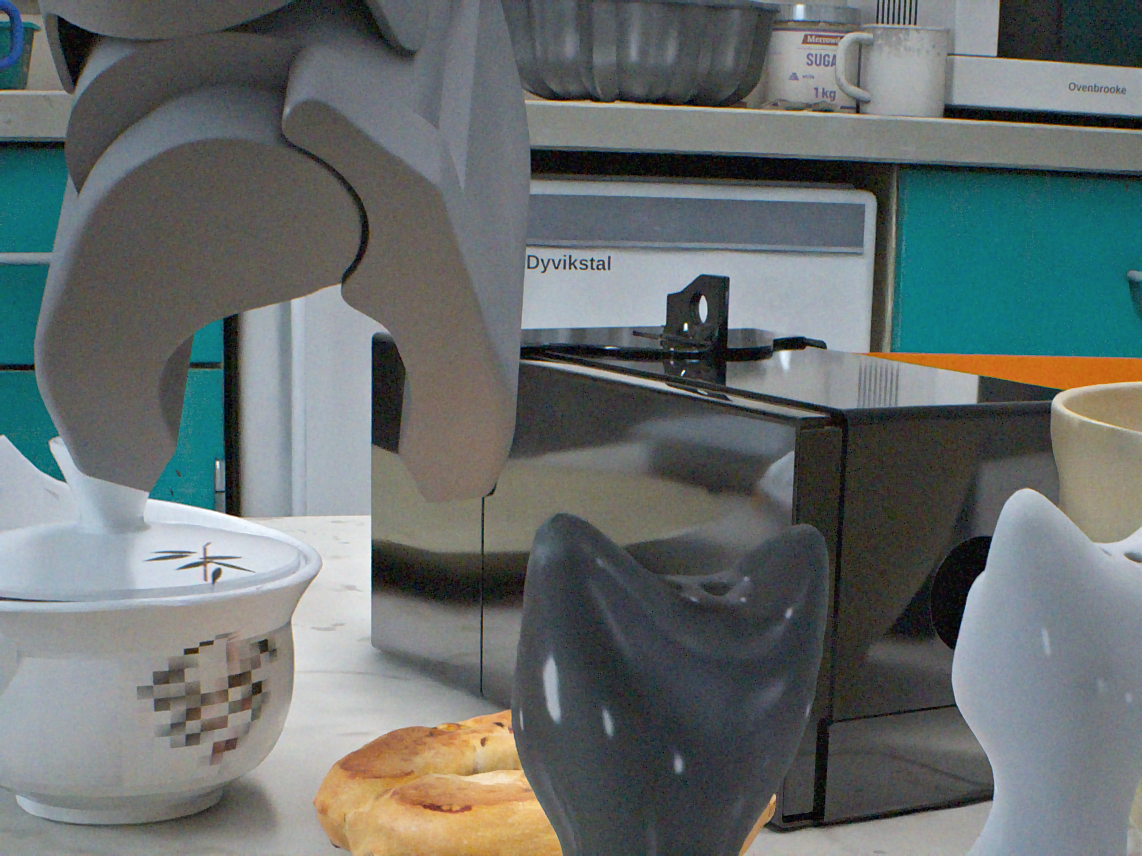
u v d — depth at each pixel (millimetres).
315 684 662
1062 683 302
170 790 518
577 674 255
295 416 1895
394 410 667
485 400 450
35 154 1796
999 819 319
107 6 373
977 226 2037
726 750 259
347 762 486
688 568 556
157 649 501
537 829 451
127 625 494
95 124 400
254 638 519
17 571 499
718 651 258
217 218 403
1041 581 297
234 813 540
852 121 1956
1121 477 412
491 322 435
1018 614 300
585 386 582
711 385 561
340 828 479
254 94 391
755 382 566
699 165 2569
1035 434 552
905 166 2024
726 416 534
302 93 380
